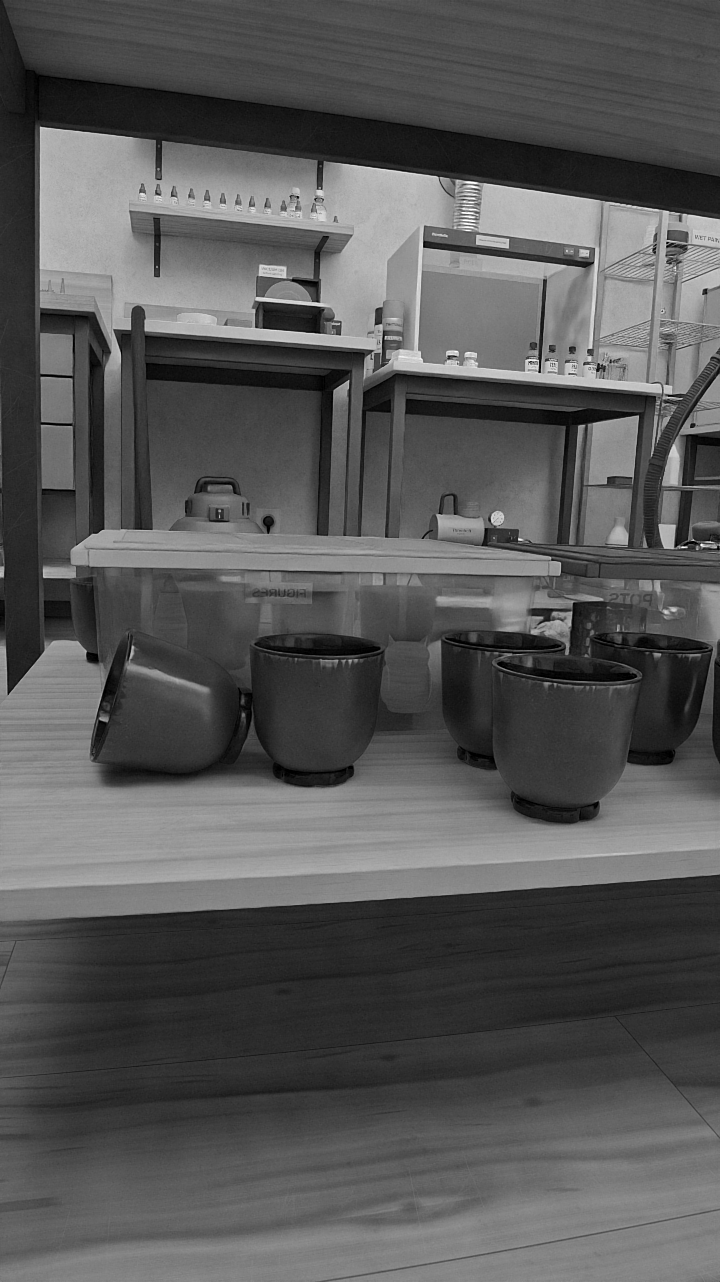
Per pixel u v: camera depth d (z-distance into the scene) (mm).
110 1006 653
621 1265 437
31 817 465
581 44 799
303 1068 591
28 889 383
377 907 840
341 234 2548
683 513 3128
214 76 895
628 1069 602
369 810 501
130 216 2447
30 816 466
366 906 841
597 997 694
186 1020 640
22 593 981
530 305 2760
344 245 2657
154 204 2406
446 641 583
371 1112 549
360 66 863
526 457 3014
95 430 2606
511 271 2884
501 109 944
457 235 2331
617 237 2946
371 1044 621
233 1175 490
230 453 2783
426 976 717
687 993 704
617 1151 521
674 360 3045
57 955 722
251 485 2816
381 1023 648
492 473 2997
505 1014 666
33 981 681
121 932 767
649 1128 542
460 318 2716
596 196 1066
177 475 2757
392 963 736
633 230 2954
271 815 486
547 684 462
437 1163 507
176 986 685
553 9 744
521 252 2380
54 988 673
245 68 876
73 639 2328
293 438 2820
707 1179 499
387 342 2385
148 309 2626
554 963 746
